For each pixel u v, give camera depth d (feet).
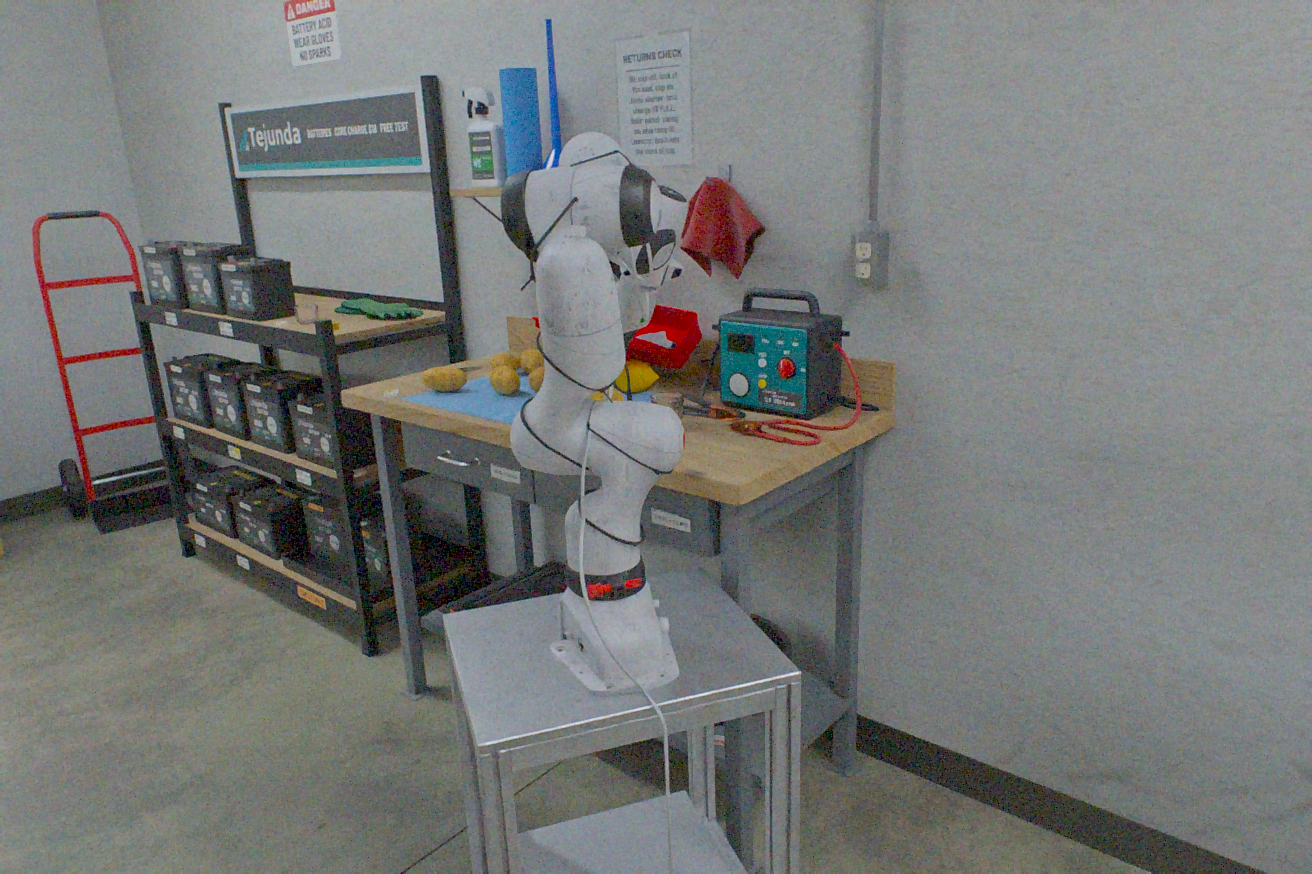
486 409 6.758
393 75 8.968
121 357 13.685
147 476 14.231
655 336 7.247
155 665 9.012
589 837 5.341
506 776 4.063
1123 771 5.963
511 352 8.717
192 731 7.928
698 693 4.293
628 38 7.050
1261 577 5.165
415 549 9.497
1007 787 6.528
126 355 12.703
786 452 5.556
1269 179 4.689
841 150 6.153
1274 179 4.676
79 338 13.222
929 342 6.089
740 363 6.358
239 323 9.016
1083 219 5.298
